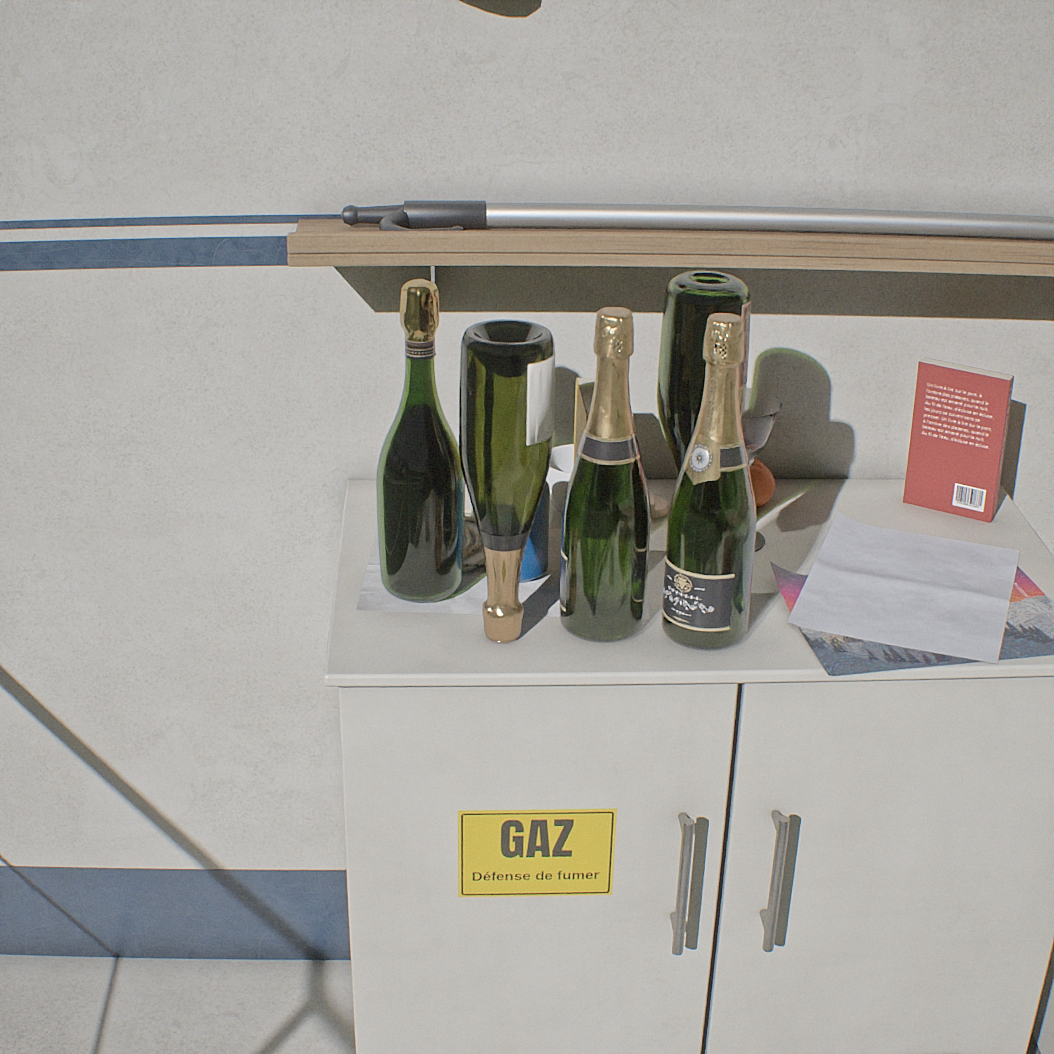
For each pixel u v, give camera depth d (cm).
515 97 181.3
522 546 158.9
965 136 185.1
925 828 169.7
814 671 159.4
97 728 213.1
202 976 226.4
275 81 179.2
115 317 189.8
